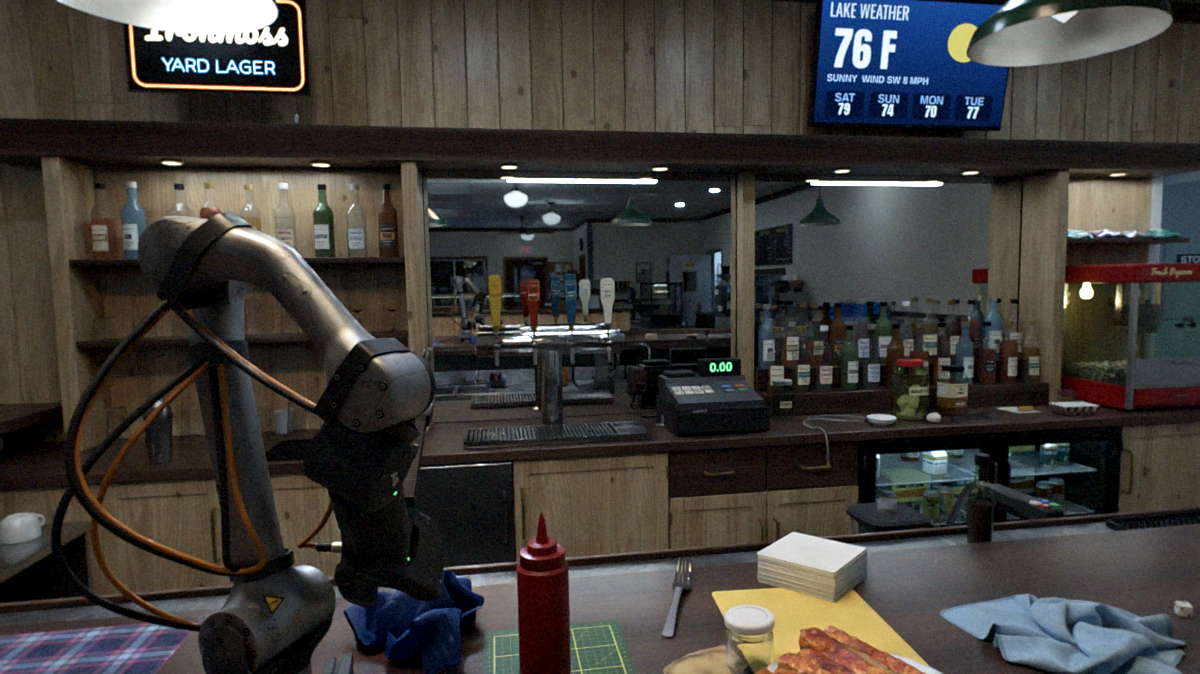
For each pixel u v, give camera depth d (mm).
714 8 3223
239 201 2932
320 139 2711
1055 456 3141
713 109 3262
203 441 2843
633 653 866
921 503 3307
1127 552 1157
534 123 3129
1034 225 3468
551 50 3115
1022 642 842
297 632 658
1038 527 1358
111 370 580
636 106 3199
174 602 1089
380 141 2751
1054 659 805
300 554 2538
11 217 2816
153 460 2488
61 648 898
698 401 2826
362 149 2760
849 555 1049
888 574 1085
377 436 600
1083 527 1353
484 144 2820
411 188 2826
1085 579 1057
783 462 2819
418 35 3016
